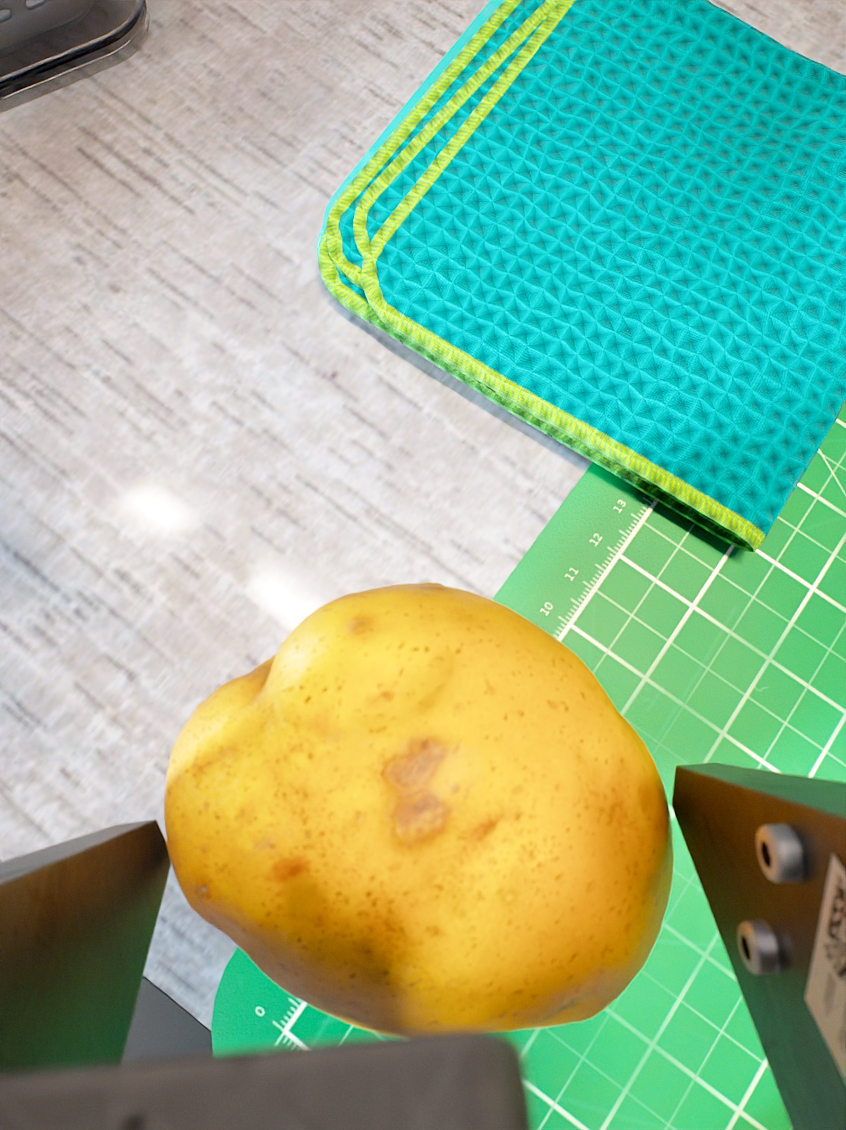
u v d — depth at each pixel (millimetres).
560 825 111
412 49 277
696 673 224
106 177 260
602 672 223
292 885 109
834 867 78
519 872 108
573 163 247
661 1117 196
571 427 226
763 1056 200
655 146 250
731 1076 199
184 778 124
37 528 230
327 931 108
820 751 220
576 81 255
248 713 124
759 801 97
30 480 233
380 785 108
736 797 105
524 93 253
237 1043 197
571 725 118
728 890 112
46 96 267
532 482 239
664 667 224
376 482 237
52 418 238
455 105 254
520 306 234
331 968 110
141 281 251
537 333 232
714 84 257
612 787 118
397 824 106
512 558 233
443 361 239
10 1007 86
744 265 237
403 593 129
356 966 108
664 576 230
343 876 107
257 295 251
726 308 233
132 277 251
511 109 251
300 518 233
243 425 240
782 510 237
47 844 209
